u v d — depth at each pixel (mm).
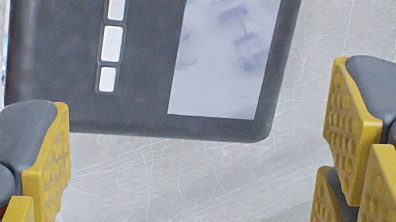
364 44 486
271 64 394
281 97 491
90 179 491
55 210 149
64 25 363
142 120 393
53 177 145
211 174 507
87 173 489
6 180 133
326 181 162
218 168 506
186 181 506
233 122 404
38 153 142
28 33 362
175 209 514
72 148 479
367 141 134
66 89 377
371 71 145
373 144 126
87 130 392
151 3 366
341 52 485
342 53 486
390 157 123
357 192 139
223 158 503
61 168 153
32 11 357
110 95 383
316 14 470
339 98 146
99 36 367
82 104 383
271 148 507
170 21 372
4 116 151
